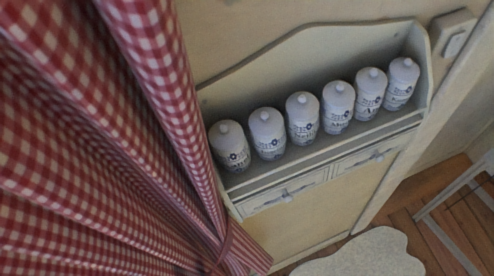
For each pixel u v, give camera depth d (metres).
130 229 0.311
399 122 0.484
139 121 0.226
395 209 1.951
